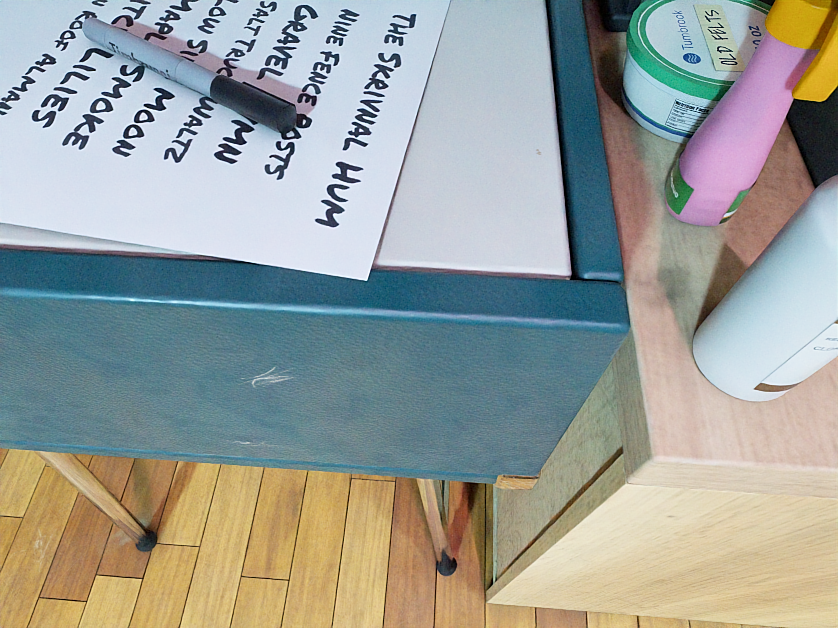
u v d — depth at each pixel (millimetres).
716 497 321
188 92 290
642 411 294
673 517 367
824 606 671
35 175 258
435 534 783
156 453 402
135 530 911
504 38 316
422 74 297
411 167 262
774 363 257
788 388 275
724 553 452
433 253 236
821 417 286
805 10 244
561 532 452
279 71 299
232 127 275
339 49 309
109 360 271
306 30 319
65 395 315
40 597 954
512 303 219
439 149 269
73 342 257
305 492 1037
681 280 331
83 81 295
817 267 213
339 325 226
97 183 255
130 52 293
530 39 315
